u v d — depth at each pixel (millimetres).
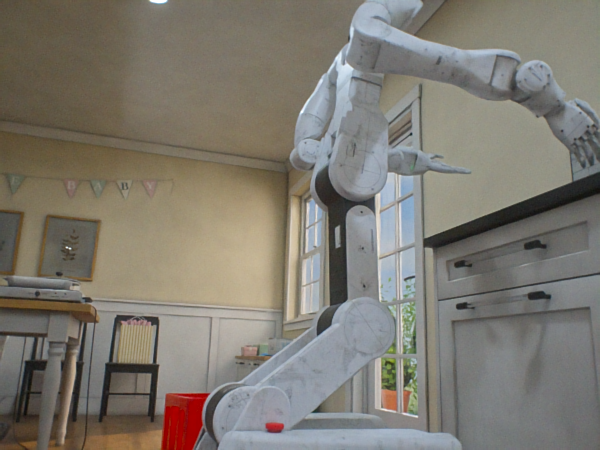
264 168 5493
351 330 1254
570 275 1090
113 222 4901
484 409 1312
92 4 3117
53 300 2383
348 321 1257
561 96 1133
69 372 3028
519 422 1194
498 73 1136
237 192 5351
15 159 4752
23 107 4470
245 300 5133
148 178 5095
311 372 1201
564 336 1098
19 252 4595
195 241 5105
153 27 3315
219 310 5016
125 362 4312
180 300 4938
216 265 5118
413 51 1126
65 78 3972
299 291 5083
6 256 4546
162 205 5080
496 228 1330
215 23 3254
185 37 3407
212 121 4610
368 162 1373
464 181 2516
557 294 1119
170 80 3947
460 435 1392
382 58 1143
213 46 3495
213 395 1263
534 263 1191
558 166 1957
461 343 1430
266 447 1049
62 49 3592
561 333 1106
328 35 3334
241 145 5109
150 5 3107
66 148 4914
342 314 1257
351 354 1241
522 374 1201
